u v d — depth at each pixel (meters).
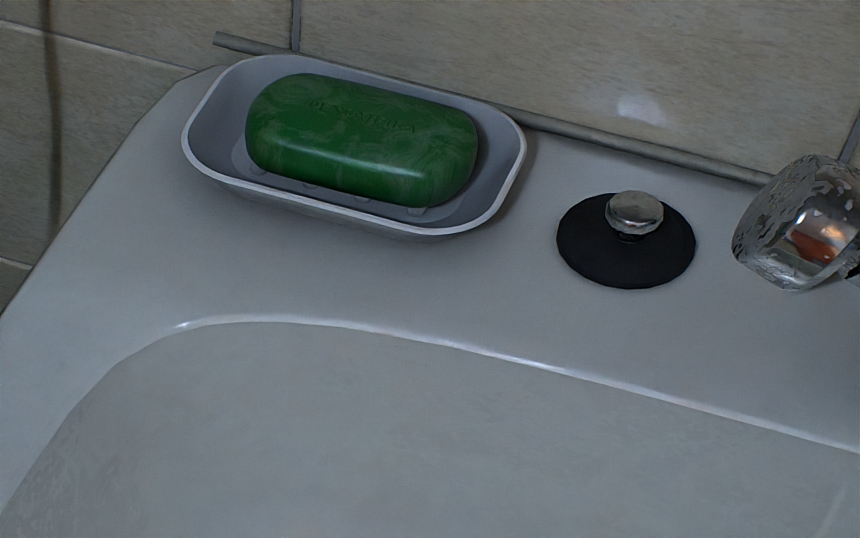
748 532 0.745
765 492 0.723
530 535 0.781
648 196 0.718
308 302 0.711
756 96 0.724
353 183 0.714
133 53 0.820
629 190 0.720
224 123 0.749
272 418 0.755
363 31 0.760
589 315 0.715
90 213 0.730
